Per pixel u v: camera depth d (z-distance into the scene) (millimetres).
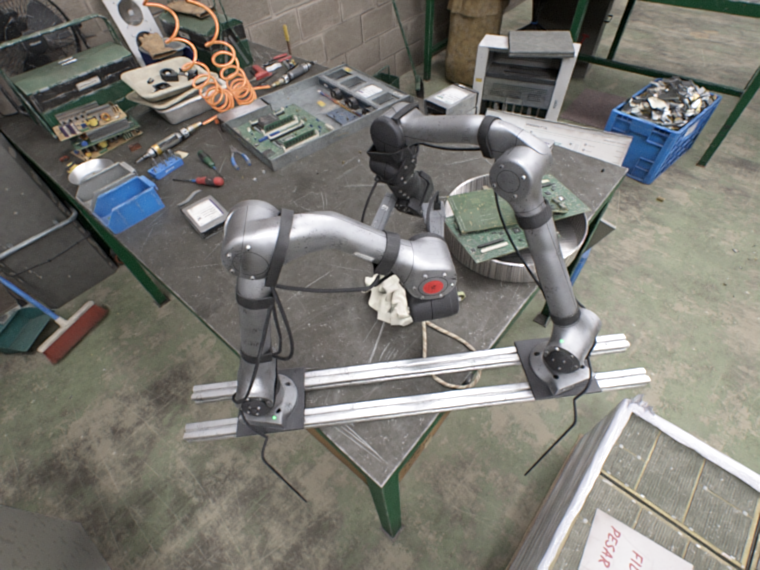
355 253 464
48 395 1832
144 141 1541
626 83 3329
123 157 1477
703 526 969
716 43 3698
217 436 776
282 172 1354
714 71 3365
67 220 1959
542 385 783
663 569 920
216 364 1880
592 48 3242
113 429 1710
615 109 2410
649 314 1905
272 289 467
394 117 626
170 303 2132
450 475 1513
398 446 762
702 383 1677
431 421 788
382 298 950
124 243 1177
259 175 1351
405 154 660
